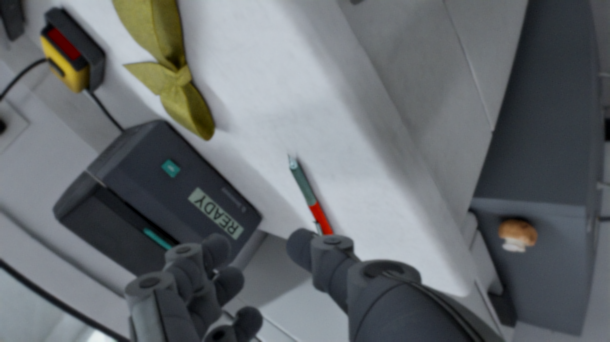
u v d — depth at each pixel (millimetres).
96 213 309
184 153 342
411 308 59
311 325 448
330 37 140
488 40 348
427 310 57
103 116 518
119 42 245
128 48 244
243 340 139
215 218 369
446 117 270
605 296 566
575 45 484
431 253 223
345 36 147
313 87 154
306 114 175
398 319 58
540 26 581
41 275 463
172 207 335
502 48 384
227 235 381
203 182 358
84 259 519
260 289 566
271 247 636
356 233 276
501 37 383
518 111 470
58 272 481
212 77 203
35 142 470
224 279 147
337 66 143
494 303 474
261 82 176
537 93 469
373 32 201
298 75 153
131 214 321
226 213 379
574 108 405
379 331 59
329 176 219
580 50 469
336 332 416
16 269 446
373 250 286
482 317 463
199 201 355
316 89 153
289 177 263
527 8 655
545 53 519
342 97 150
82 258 517
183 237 351
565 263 401
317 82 149
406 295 64
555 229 365
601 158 609
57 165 493
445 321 53
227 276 149
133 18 158
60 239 495
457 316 54
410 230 214
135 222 324
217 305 139
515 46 428
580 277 403
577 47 478
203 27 166
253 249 752
